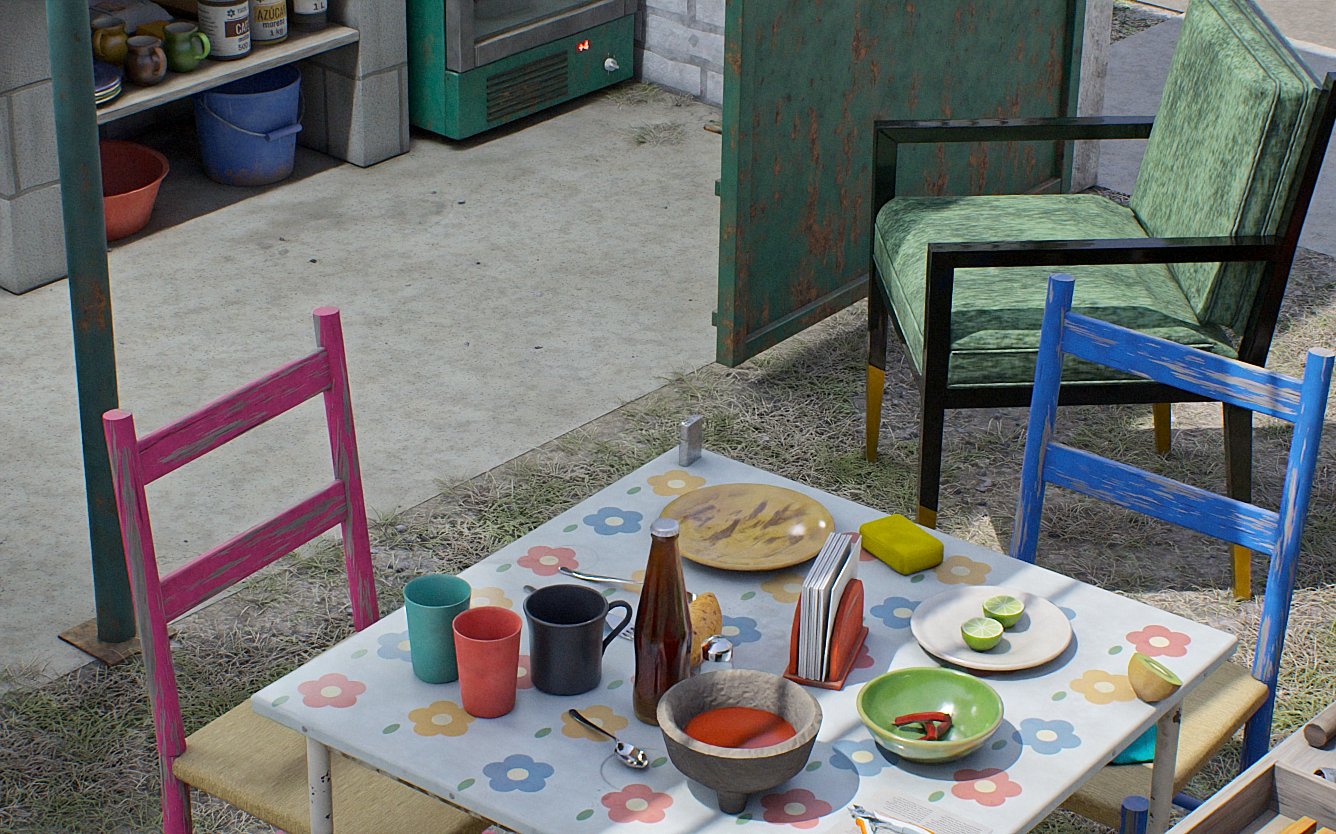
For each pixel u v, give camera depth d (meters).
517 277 5.857
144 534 3.391
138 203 5.965
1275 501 5.051
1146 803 3.427
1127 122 4.901
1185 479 5.119
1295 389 3.574
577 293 5.791
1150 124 4.901
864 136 5.501
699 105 6.760
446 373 5.453
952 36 5.641
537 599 3.092
